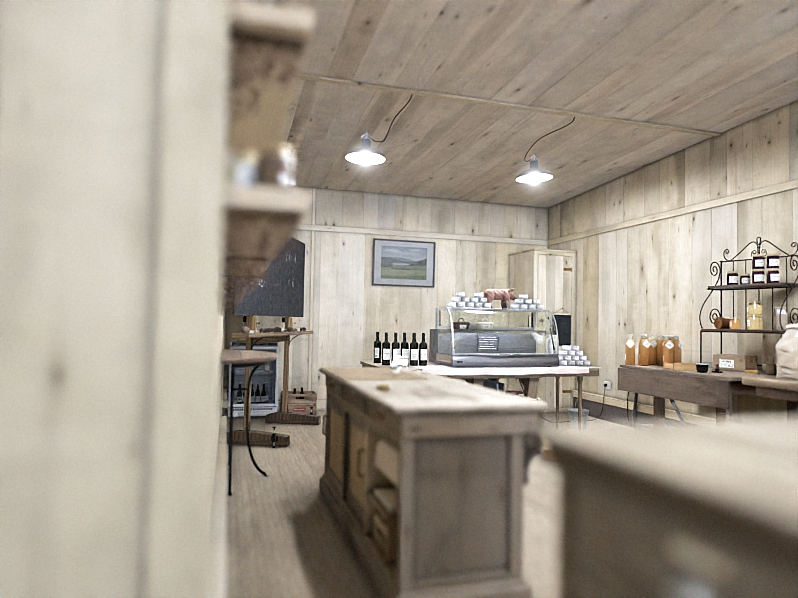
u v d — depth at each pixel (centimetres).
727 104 463.4
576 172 644.4
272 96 181.8
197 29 129.8
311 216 710.4
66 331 122.2
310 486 379.4
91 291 123.8
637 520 83.9
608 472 88.5
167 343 126.1
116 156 126.0
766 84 428.1
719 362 477.6
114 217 125.6
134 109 127.4
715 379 421.9
